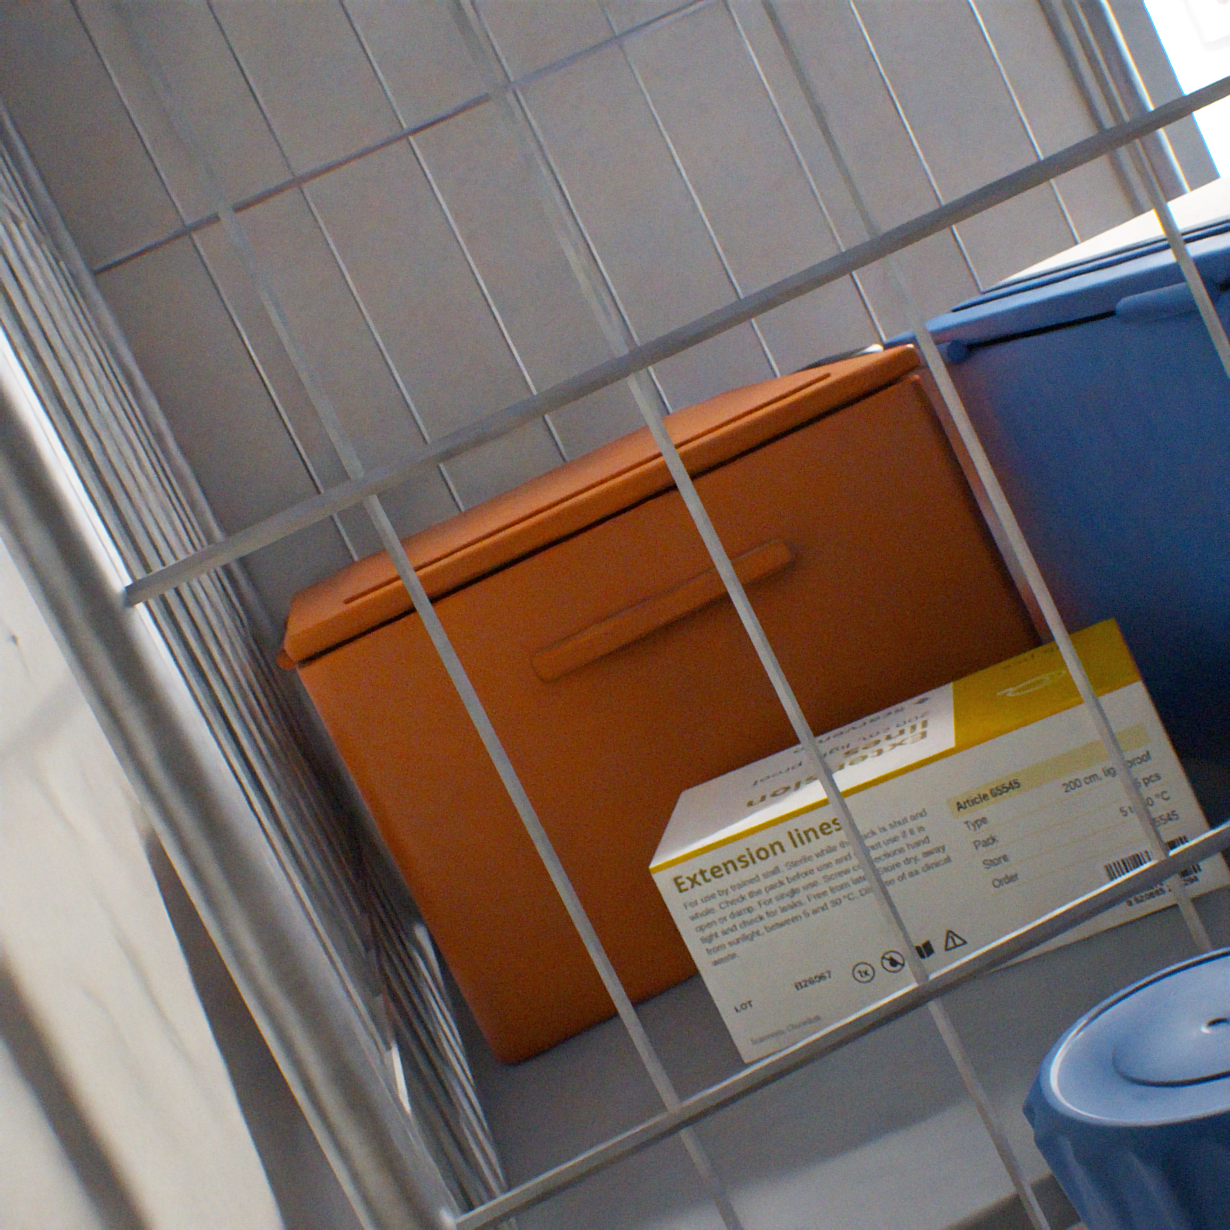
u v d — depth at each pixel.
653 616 0.846
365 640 0.844
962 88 1.406
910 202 1.404
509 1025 0.862
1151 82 1.411
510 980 0.861
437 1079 0.875
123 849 0.743
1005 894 0.721
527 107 1.359
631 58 1.369
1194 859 0.551
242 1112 0.714
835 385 0.869
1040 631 0.958
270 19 1.330
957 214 0.532
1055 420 0.816
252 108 1.331
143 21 1.318
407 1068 1.380
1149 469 0.752
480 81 1.354
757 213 1.388
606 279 1.300
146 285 1.326
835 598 0.873
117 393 1.076
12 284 0.753
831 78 1.391
